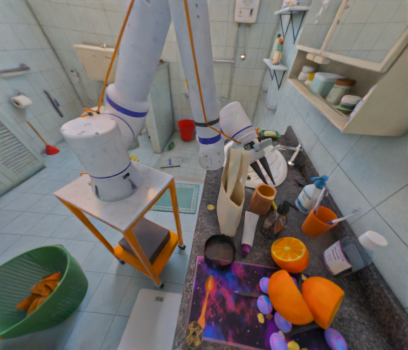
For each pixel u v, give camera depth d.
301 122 0.939
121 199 0.654
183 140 2.535
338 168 0.612
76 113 2.553
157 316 1.002
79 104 2.589
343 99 0.508
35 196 1.646
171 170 2.011
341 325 0.412
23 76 1.917
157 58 0.537
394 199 0.424
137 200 0.656
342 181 0.586
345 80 0.542
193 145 2.453
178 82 2.248
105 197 0.630
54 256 1.037
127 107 0.596
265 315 0.411
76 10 1.902
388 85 0.357
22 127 1.940
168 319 0.995
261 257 0.513
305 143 0.867
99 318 1.009
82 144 0.486
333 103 0.575
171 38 1.936
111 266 1.208
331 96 0.571
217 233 0.565
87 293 1.092
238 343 0.374
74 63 2.258
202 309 0.409
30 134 2.015
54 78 2.215
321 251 0.538
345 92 0.548
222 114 0.653
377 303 0.427
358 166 0.530
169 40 1.951
